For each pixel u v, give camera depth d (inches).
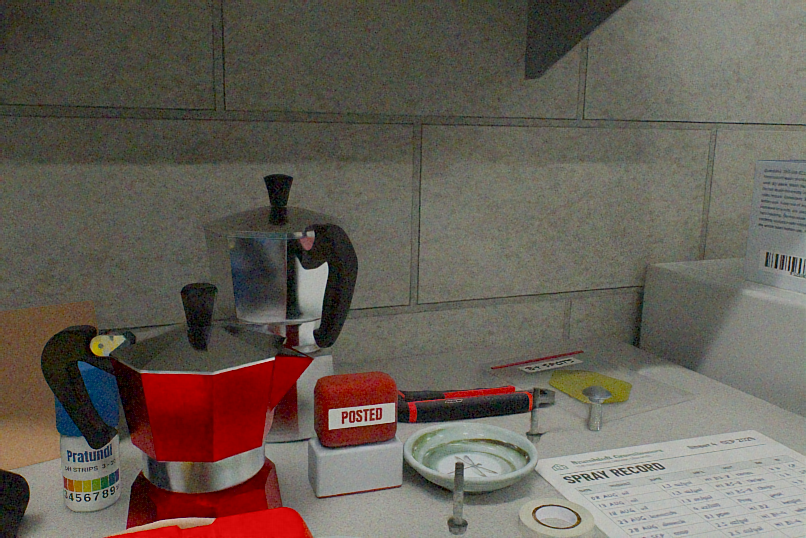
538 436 23.54
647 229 36.23
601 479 21.12
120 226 26.80
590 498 20.02
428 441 22.07
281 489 20.29
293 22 27.84
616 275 36.01
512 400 25.68
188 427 15.35
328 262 20.95
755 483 21.08
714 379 31.88
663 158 35.81
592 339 35.25
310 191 29.30
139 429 15.89
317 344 22.03
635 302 36.79
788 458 22.73
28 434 21.62
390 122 30.06
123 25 25.63
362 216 30.34
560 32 29.12
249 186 28.33
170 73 26.50
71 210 26.07
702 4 35.02
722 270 34.15
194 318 16.22
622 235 35.70
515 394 25.92
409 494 20.16
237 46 27.22
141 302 27.57
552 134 33.14
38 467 21.29
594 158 34.25
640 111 34.77
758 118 37.69
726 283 31.27
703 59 35.64
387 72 29.63
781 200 30.28
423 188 31.17
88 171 26.05
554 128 33.12
